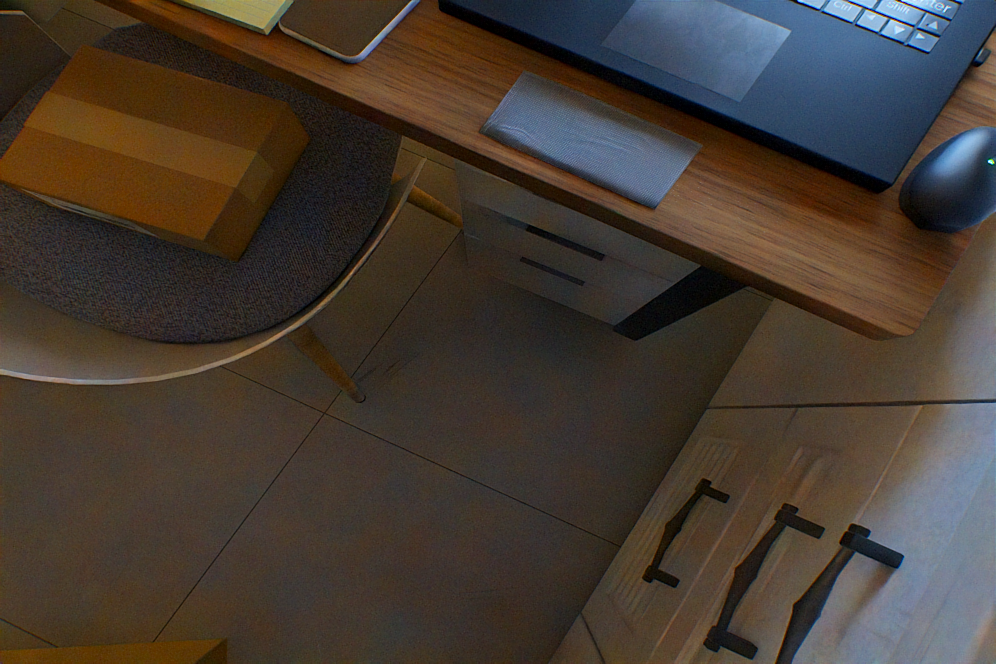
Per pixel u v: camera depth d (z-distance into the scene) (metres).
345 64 0.499
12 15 0.718
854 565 0.486
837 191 0.480
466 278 1.225
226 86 0.660
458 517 1.131
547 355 1.194
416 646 1.086
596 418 1.170
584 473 1.149
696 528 0.803
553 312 1.212
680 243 0.474
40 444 1.152
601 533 1.127
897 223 0.475
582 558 1.118
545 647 1.087
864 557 0.482
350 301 1.213
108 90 0.658
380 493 1.139
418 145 1.283
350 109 0.517
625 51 0.481
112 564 1.110
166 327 0.697
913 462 0.499
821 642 0.466
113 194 0.634
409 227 1.246
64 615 1.092
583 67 0.490
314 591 1.103
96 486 1.137
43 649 1.072
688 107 0.479
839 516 0.543
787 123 0.470
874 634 0.425
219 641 1.068
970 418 0.472
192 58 0.766
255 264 0.712
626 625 0.805
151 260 0.712
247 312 0.701
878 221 0.475
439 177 1.268
